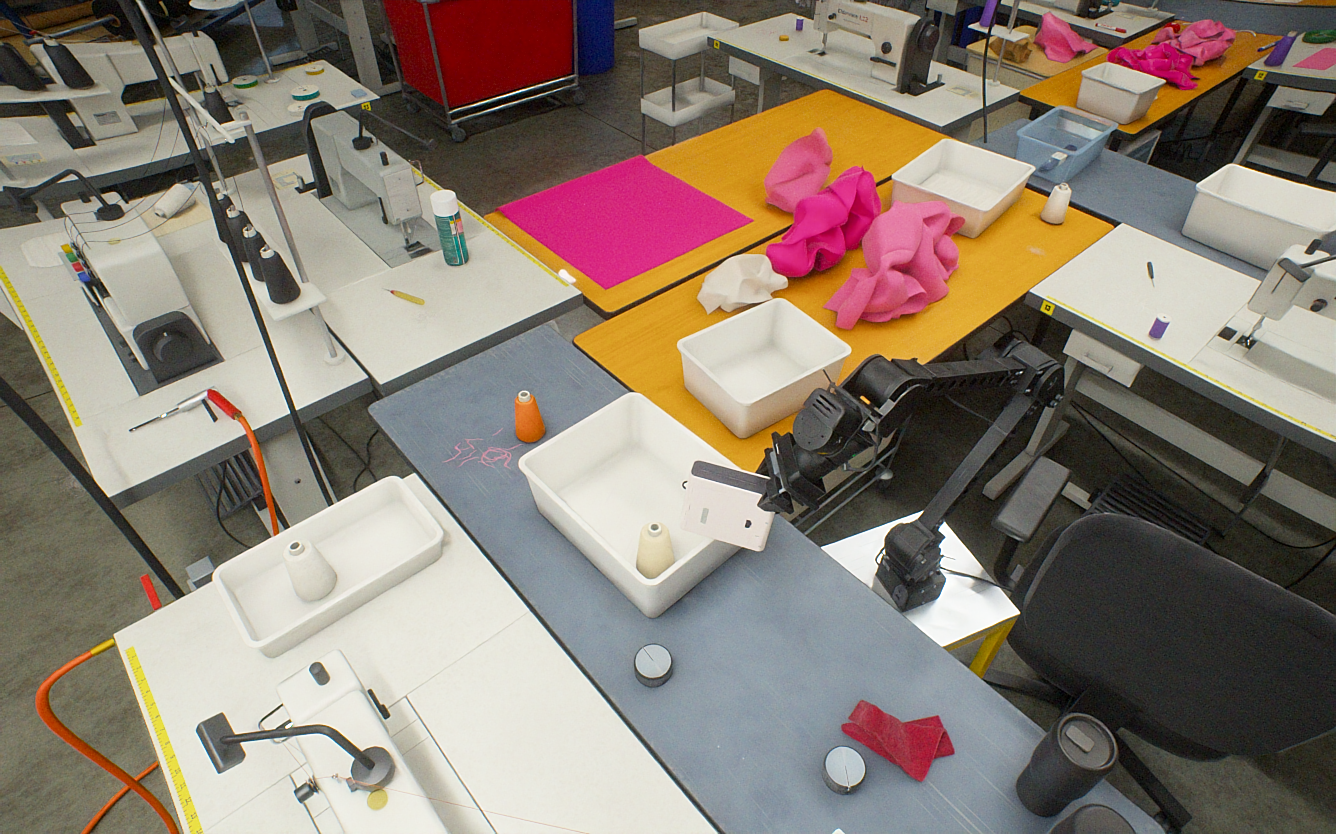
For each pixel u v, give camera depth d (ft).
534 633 3.984
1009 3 12.338
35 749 5.977
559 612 4.150
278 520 7.388
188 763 3.462
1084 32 11.581
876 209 7.099
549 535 4.522
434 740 3.643
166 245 6.655
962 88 9.548
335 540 4.376
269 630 3.949
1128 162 8.291
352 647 3.907
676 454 4.739
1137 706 4.254
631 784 3.443
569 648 3.997
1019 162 7.480
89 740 5.997
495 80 13.719
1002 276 6.600
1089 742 3.107
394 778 2.708
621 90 15.739
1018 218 7.333
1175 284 6.451
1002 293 6.414
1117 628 4.019
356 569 4.237
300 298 4.944
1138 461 8.361
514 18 13.288
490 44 13.252
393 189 6.144
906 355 5.799
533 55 13.950
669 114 11.489
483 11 12.824
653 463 4.935
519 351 5.763
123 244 5.022
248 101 8.999
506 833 3.281
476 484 4.802
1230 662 3.631
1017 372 3.863
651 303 6.240
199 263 6.452
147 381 5.359
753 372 5.610
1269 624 3.342
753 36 10.823
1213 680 3.780
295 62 16.129
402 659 3.865
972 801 3.465
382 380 5.401
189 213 7.045
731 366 5.656
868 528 7.639
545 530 4.549
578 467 4.757
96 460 4.802
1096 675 4.385
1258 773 5.951
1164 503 7.433
